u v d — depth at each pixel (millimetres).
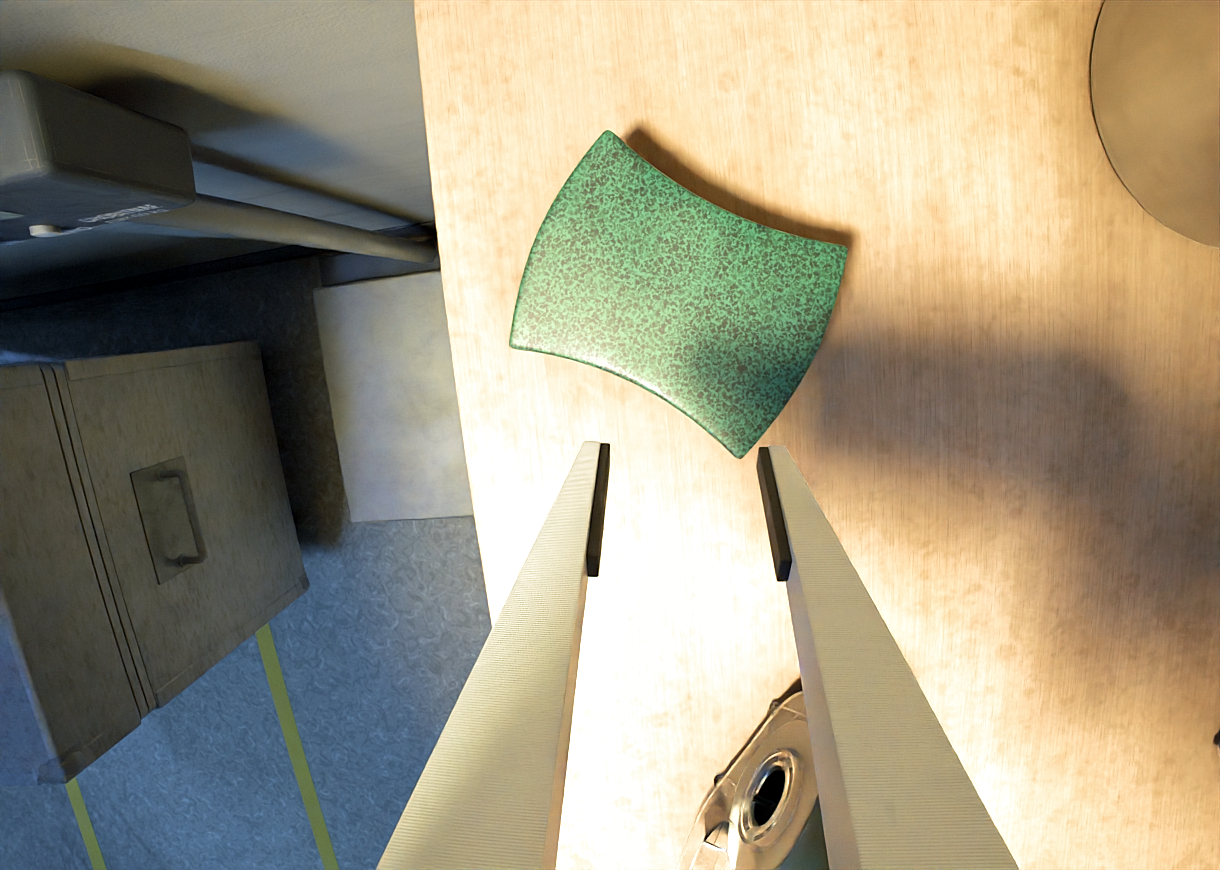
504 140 209
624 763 250
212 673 1289
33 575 599
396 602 1207
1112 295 199
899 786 70
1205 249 193
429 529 1170
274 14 289
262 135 460
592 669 243
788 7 192
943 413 213
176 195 353
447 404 1058
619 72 202
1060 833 240
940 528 220
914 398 213
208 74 340
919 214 201
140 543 743
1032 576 220
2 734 598
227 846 1389
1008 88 190
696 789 250
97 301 1150
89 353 1173
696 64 199
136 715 700
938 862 63
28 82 263
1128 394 205
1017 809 239
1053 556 218
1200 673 221
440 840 66
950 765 72
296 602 1230
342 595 1216
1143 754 230
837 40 193
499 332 222
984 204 198
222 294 1123
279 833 1362
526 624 93
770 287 184
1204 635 218
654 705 244
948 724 235
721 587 232
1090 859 241
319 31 314
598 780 253
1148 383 203
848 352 212
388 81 398
